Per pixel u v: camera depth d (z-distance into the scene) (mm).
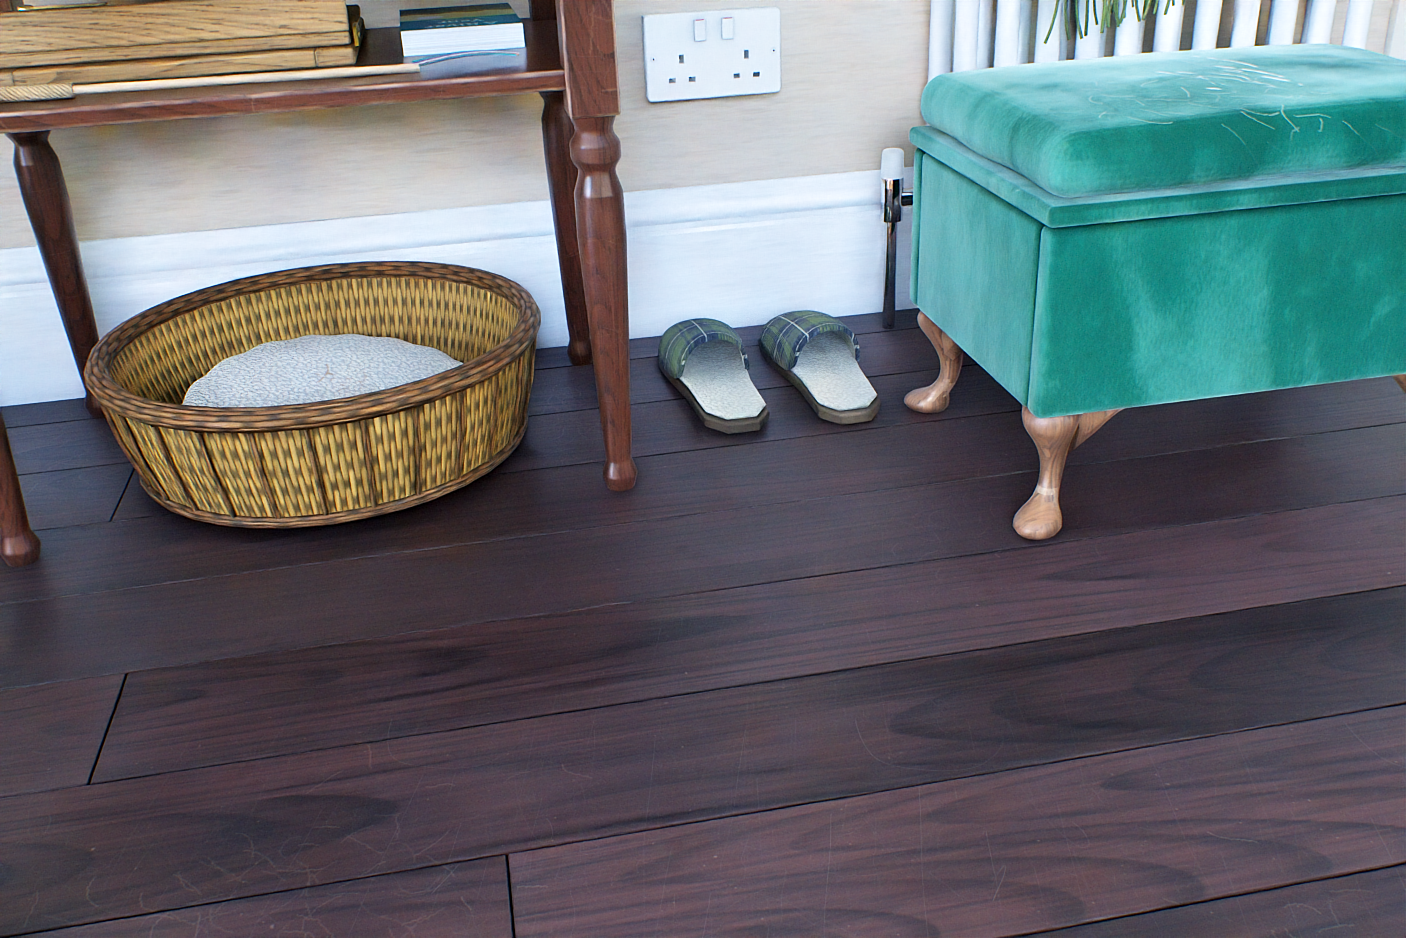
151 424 1074
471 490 1192
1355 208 987
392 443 1096
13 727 895
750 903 720
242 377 1225
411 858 763
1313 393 1308
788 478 1187
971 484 1161
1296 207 979
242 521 1116
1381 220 996
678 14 1371
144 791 828
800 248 1524
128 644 983
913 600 992
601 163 1039
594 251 1071
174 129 1357
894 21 1453
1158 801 780
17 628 1010
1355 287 1017
